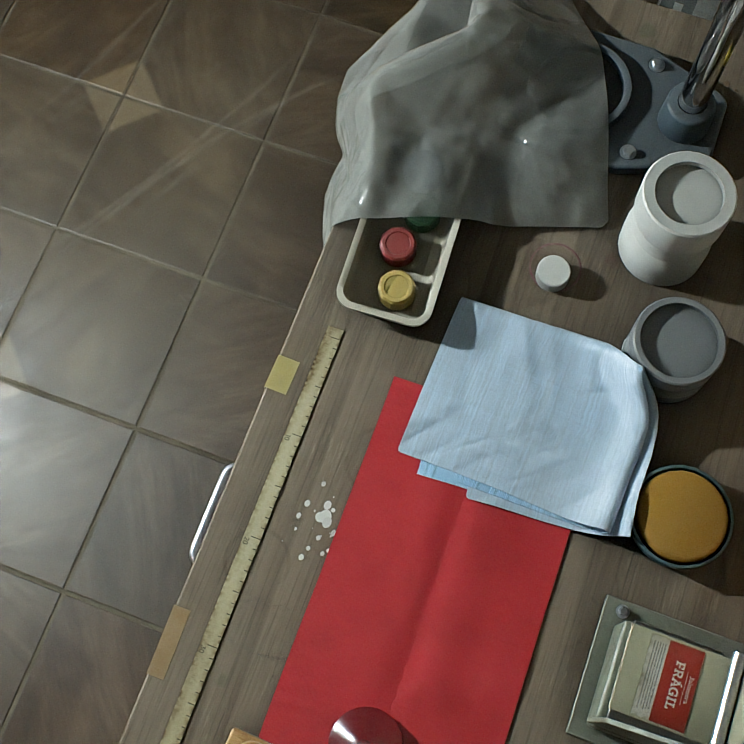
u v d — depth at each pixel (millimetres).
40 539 1776
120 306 1898
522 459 974
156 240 1936
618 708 785
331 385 1008
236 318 1886
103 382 1856
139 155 1989
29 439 1828
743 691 774
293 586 953
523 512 963
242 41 2059
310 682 926
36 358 1872
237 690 927
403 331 1023
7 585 1754
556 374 1000
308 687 925
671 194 941
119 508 1788
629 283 1033
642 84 1080
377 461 984
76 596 1749
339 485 979
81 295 1907
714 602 940
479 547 956
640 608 936
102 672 1709
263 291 1901
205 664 933
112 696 1697
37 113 2021
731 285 1029
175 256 1925
